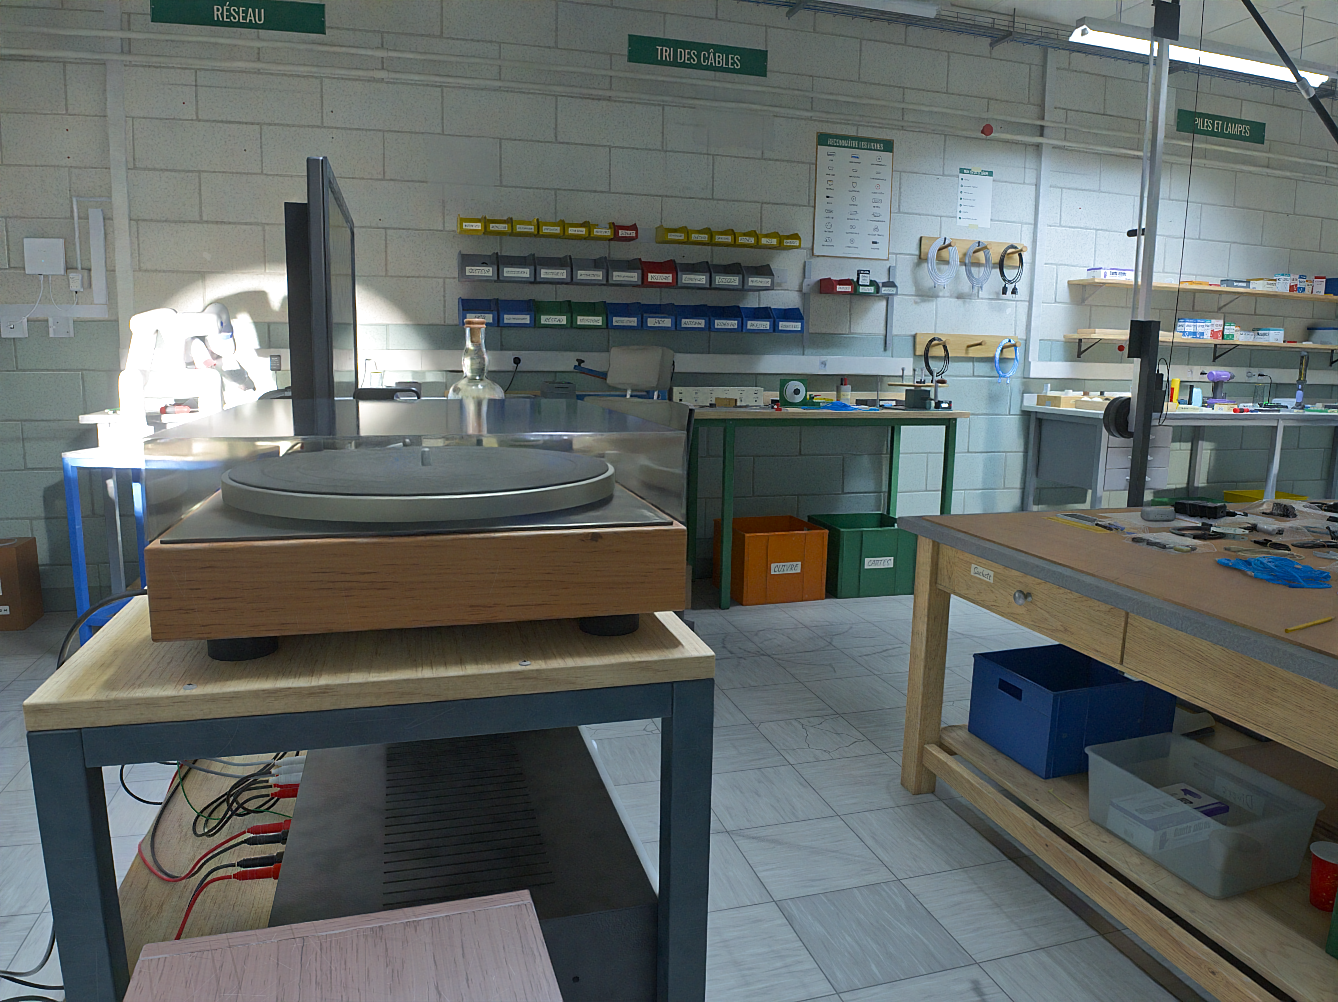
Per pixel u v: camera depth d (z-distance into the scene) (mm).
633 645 622
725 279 4173
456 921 496
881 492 4874
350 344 1379
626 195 4232
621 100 4155
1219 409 4873
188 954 458
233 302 3836
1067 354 5062
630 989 678
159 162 3666
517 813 799
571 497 633
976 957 1719
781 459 4675
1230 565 1779
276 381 3867
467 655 594
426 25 3866
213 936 474
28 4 3431
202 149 3703
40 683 3009
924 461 4913
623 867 717
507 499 594
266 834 834
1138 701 2168
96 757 509
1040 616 1890
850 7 4295
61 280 3634
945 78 4582
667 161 4258
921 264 4715
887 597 4348
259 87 3724
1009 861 2059
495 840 755
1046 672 2439
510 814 797
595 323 4040
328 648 602
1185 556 1879
